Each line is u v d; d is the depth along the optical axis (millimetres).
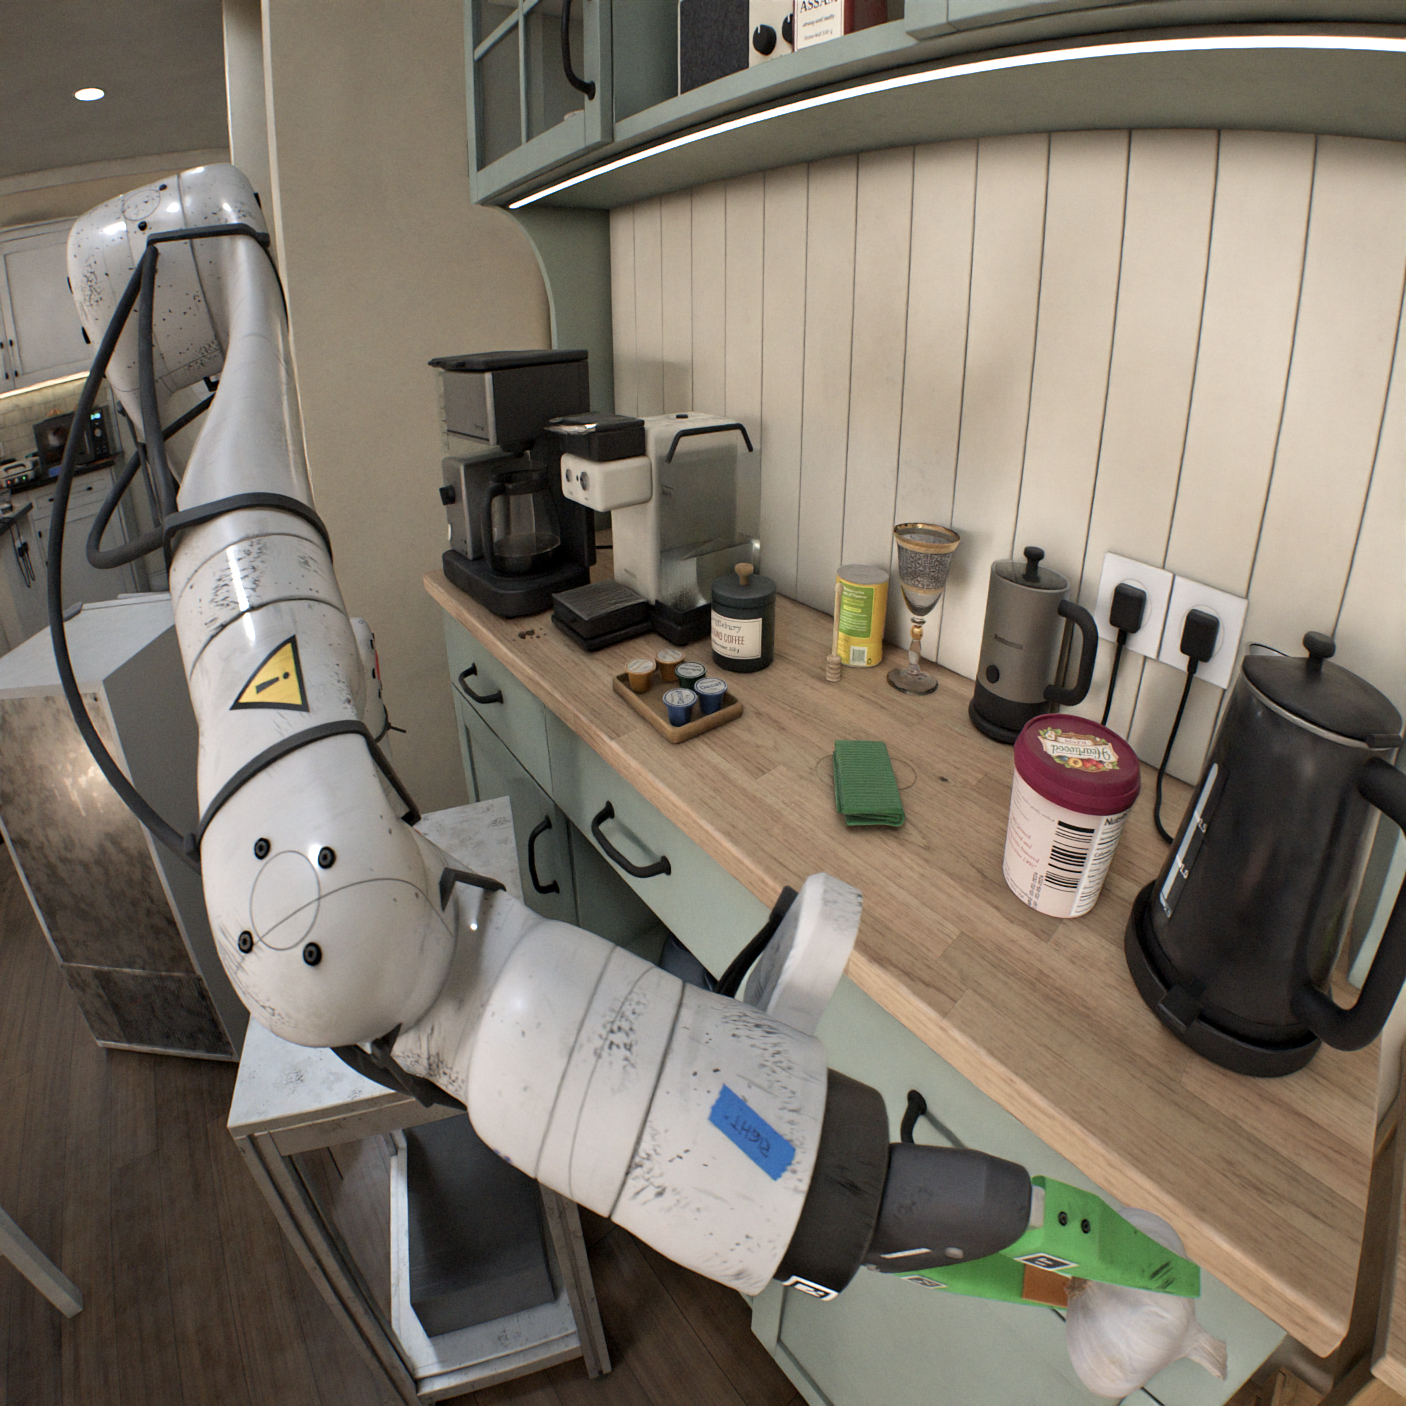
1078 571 747
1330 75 333
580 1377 963
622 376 1397
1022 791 537
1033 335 720
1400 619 479
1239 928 390
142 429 302
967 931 532
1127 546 693
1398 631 483
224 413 240
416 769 1727
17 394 3325
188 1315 929
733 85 626
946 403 835
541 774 1060
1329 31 276
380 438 1442
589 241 1294
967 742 774
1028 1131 446
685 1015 203
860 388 937
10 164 2735
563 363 1005
